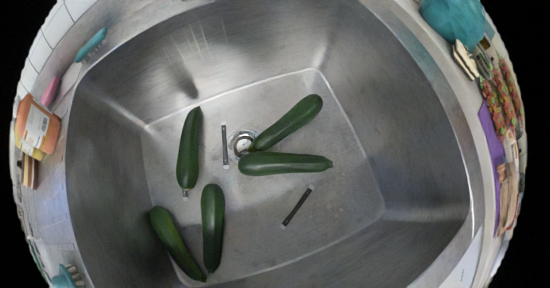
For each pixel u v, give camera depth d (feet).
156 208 1.116
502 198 0.322
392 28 0.648
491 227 0.350
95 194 0.656
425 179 0.765
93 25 0.557
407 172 0.914
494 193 0.400
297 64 1.462
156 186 1.283
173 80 1.107
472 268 0.456
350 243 1.047
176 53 0.909
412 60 0.612
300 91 1.494
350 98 1.289
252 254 1.164
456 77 0.626
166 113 1.410
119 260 0.620
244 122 1.419
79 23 0.429
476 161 0.463
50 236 0.346
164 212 1.129
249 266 1.139
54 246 0.329
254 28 0.961
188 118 1.292
